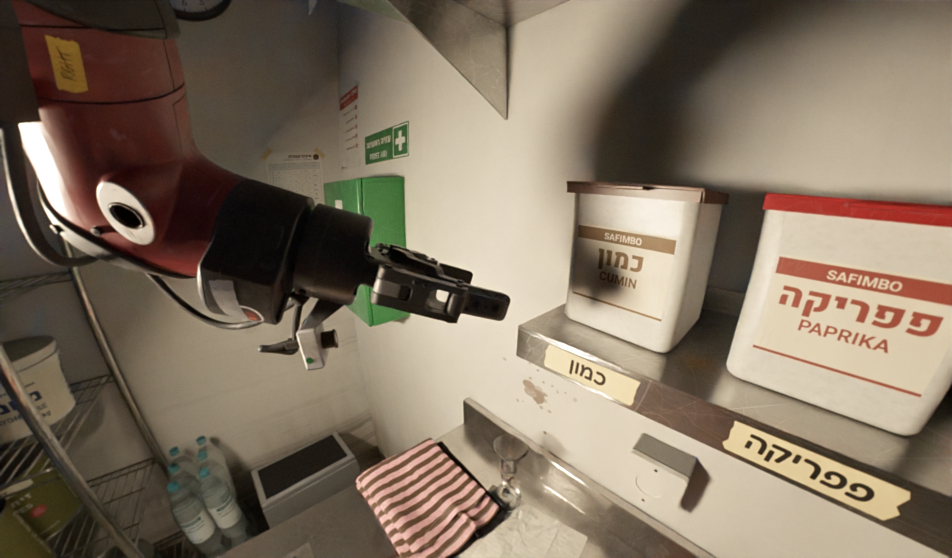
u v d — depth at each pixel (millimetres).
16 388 369
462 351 723
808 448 128
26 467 515
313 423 1272
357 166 997
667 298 216
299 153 1014
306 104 983
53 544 643
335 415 1346
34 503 511
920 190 169
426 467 583
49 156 103
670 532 378
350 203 744
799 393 157
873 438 122
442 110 610
